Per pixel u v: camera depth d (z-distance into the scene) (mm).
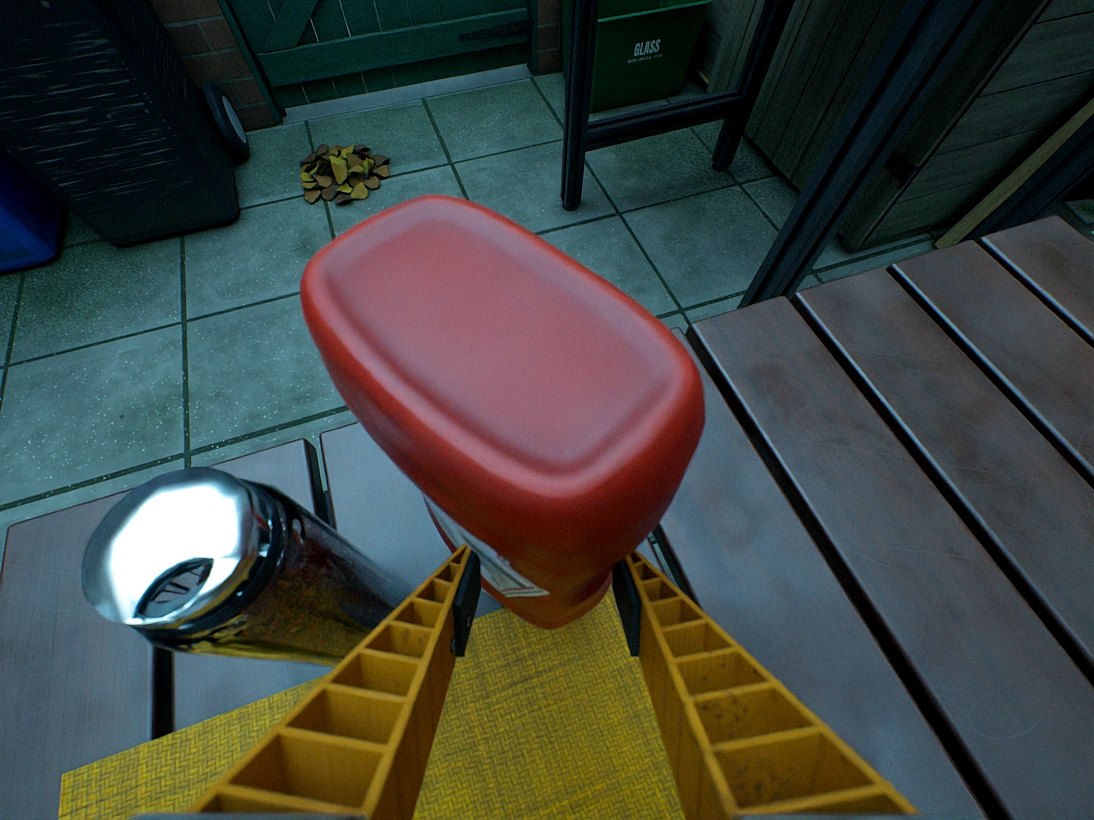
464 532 117
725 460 247
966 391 267
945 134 1015
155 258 1309
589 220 1387
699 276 1284
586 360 74
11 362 1148
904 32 440
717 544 227
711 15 1534
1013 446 252
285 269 1291
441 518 144
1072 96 1043
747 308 295
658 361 74
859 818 53
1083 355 279
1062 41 894
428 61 1608
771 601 215
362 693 78
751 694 77
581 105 1150
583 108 1148
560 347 76
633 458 65
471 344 76
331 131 1579
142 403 1096
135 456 1034
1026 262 314
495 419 69
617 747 188
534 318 79
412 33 1510
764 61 1223
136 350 1165
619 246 1335
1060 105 1055
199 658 204
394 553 225
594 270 1292
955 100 966
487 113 1627
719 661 87
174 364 1146
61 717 194
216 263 1301
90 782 183
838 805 58
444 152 1532
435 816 178
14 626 210
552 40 1661
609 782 183
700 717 76
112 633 208
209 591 98
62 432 1061
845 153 542
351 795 69
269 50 1427
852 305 296
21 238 1203
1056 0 808
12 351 1163
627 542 78
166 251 1321
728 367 274
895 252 1328
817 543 238
